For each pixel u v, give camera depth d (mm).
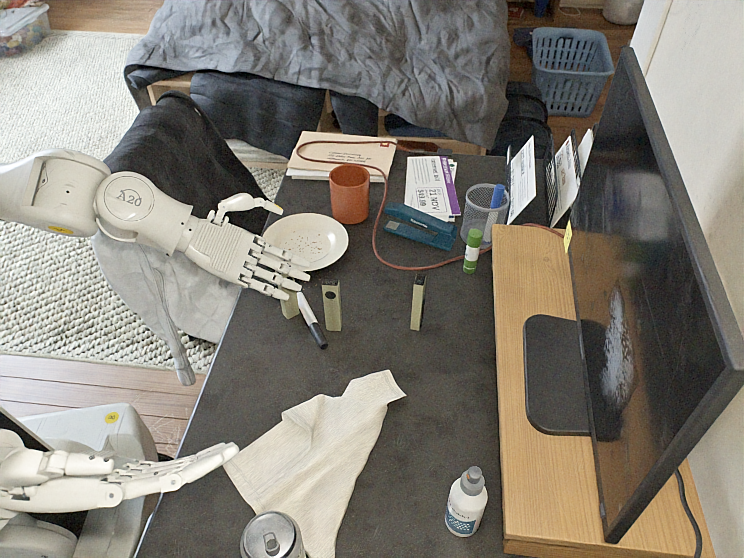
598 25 3737
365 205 1157
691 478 701
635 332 566
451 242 1106
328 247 1122
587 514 670
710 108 824
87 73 3252
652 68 1059
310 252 1112
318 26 2239
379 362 935
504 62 2231
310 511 761
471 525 712
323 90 2256
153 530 747
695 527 650
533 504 678
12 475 381
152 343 1912
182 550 730
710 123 820
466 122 2226
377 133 2307
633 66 684
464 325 990
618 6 3645
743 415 679
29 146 2723
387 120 2471
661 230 527
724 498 704
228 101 2294
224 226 822
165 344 1909
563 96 2845
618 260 643
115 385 1787
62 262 2166
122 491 423
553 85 2808
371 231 1164
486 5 2366
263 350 952
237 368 926
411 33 2274
